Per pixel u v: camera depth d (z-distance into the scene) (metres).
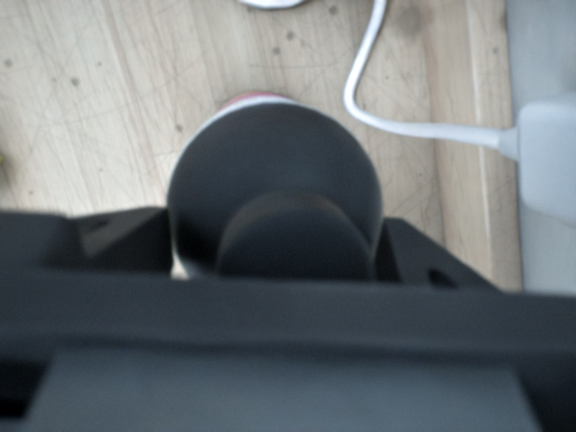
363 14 0.261
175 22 0.253
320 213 0.070
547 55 0.190
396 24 0.264
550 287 0.225
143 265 0.080
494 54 0.214
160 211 0.091
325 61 0.266
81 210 0.277
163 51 0.257
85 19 0.249
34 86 0.256
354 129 0.278
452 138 0.172
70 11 0.247
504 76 0.217
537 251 0.230
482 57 0.214
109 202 0.277
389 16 0.262
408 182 0.290
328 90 0.271
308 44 0.263
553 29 0.183
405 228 0.095
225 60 0.261
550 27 0.184
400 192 0.292
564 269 0.211
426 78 0.274
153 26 0.253
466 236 0.266
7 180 0.268
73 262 0.052
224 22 0.256
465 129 0.159
